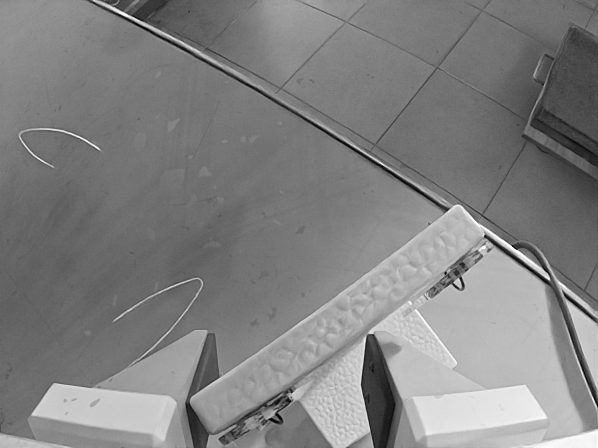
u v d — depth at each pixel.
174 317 0.193
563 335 0.164
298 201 0.203
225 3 1.568
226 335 0.187
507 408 0.061
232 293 0.193
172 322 0.193
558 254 1.068
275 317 0.187
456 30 1.368
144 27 0.264
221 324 0.189
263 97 0.227
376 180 0.201
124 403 0.062
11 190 0.235
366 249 0.191
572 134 1.022
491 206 1.144
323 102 1.335
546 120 1.051
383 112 1.292
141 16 1.590
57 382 0.190
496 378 0.164
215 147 0.220
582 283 1.029
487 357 0.167
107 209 0.218
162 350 0.088
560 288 0.168
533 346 0.165
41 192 0.230
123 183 0.222
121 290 0.202
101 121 0.240
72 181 0.229
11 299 0.210
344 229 0.196
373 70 1.352
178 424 0.066
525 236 1.101
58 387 0.064
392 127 1.271
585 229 1.076
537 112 1.073
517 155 1.182
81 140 0.238
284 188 0.207
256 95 0.228
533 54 1.295
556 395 0.156
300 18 1.478
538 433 0.057
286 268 0.193
